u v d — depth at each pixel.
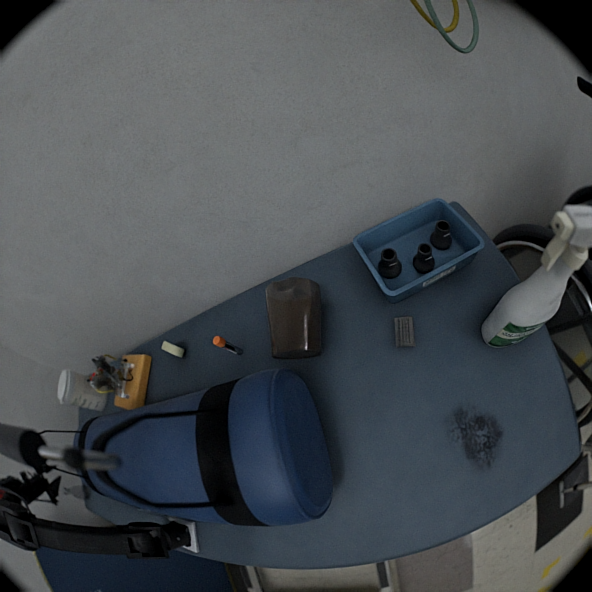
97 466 0.095
